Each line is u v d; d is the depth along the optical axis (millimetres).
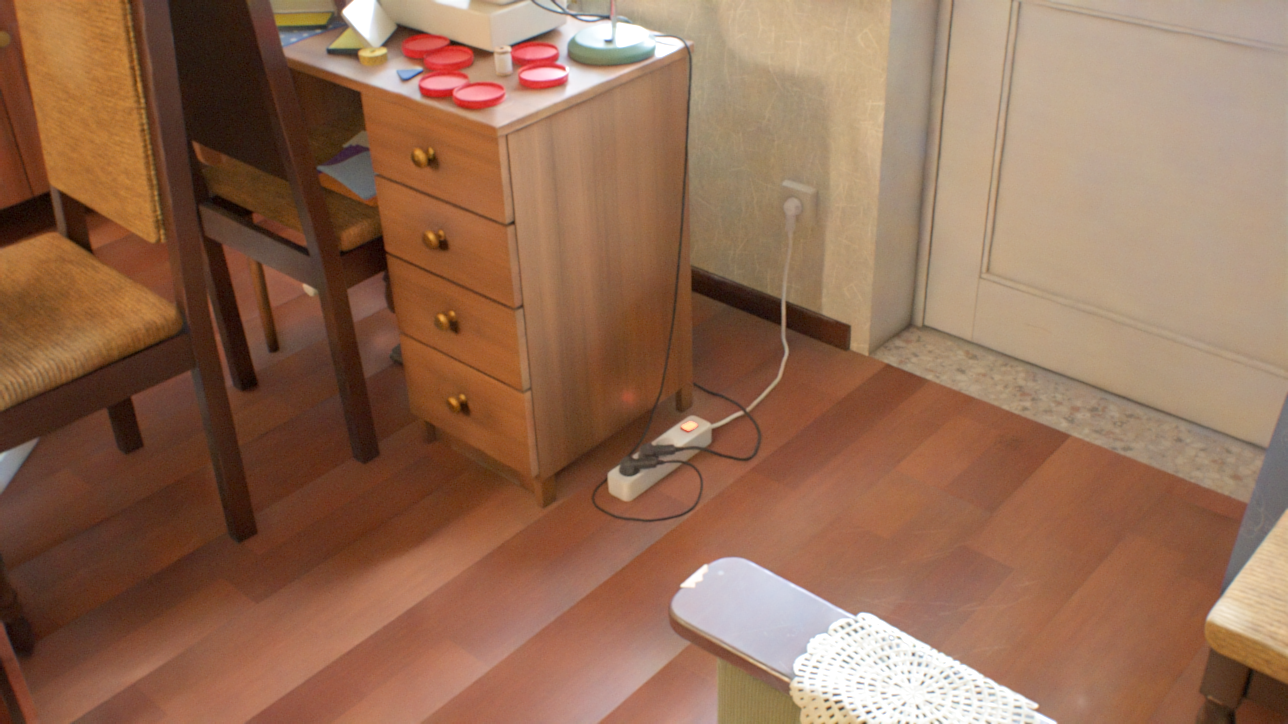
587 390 2349
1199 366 2450
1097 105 2379
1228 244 2327
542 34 2290
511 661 2057
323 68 2187
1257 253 2299
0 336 2016
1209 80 2226
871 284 2672
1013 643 2050
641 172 2256
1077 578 2168
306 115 2779
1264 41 2127
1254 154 2229
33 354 1964
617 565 2236
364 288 3087
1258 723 1899
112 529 2367
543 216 2107
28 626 2086
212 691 2026
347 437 2581
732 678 1272
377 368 2790
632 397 2461
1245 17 2131
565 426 2336
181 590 2223
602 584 2198
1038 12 2378
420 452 2531
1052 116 2448
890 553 2237
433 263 2234
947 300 2774
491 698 1993
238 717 1980
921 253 2763
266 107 2131
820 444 2506
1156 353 2498
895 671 1194
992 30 2439
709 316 2921
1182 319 2447
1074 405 2583
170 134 1950
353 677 2040
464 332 2262
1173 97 2280
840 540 2270
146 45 1879
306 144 2156
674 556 2251
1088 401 2593
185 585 2234
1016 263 2637
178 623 2156
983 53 2471
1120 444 2471
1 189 3174
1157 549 2221
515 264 2098
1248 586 1454
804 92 2577
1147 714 1921
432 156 2098
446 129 2050
